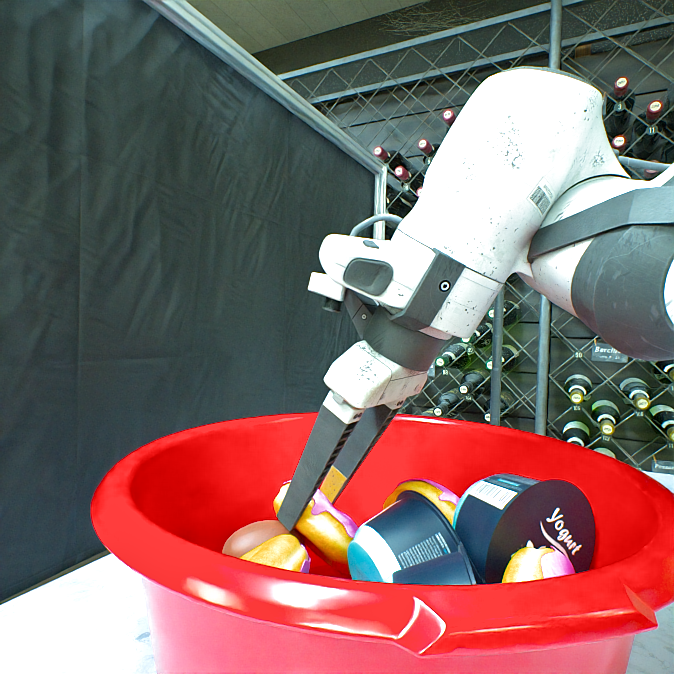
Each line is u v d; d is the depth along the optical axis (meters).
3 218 0.395
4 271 0.397
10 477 0.406
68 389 0.452
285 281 0.765
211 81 0.607
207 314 0.617
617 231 0.256
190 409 0.590
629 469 0.349
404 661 0.194
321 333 0.872
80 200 0.456
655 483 0.316
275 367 0.740
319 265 0.857
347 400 0.340
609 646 0.225
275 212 0.729
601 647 0.220
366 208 1.039
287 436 0.518
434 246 0.315
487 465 0.487
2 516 0.401
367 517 0.529
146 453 0.363
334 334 0.920
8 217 0.398
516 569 0.282
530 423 1.541
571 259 0.291
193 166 0.581
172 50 0.542
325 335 0.886
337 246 0.324
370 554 0.349
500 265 0.322
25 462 0.417
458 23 1.687
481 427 0.499
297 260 0.799
